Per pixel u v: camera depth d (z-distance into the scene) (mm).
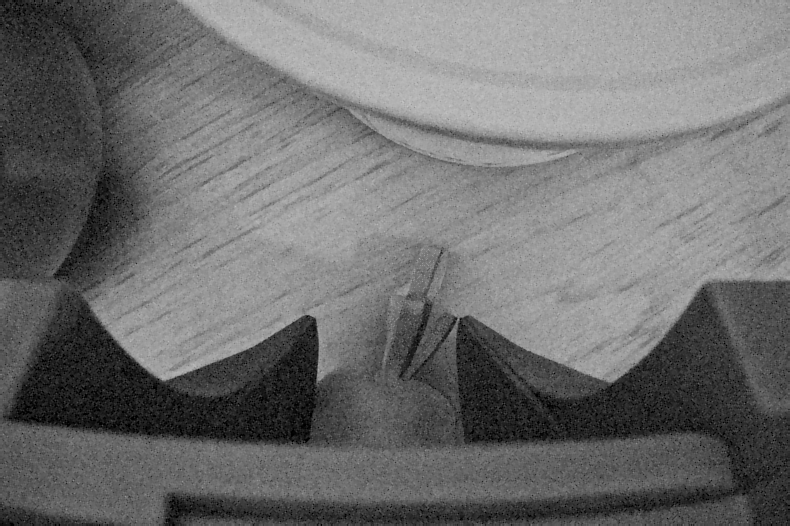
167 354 178
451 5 61
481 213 165
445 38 62
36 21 130
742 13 58
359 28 62
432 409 144
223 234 173
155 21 168
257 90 168
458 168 165
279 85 167
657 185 160
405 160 166
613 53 60
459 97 60
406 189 167
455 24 61
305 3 63
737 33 58
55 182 131
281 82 167
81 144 136
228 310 175
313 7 63
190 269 175
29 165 123
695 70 59
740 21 58
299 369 126
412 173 166
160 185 173
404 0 62
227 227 172
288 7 62
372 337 172
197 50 168
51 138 127
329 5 62
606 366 166
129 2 169
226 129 170
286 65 62
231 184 171
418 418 140
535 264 165
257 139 169
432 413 143
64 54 133
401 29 62
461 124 61
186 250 174
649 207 161
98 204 176
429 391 151
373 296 170
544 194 163
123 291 178
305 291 172
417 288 158
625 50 60
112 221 176
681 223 160
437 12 61
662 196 160
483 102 60
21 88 119
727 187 157
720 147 157
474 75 61
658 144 158
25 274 136
